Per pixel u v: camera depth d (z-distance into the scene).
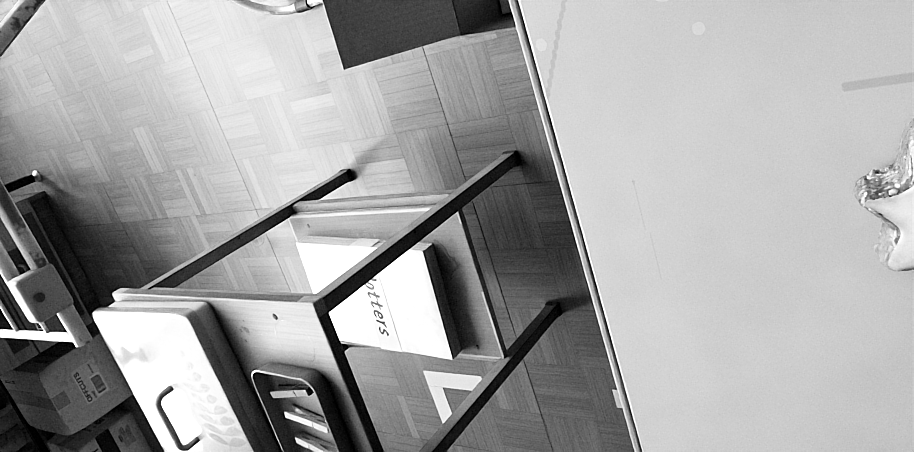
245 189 1.695
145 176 1.910
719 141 0.246
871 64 0.211
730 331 0.275
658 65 0.246
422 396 1.670
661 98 0.250
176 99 1.689
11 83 2.087
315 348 0.873
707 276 0.270
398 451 1.822
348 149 1.449
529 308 1.370
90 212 2.166
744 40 0.227
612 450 1.413
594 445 1.434
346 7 0.823
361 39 0.837
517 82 1.170
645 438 0.322
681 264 0.274
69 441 2.598
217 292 0.971
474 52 1.190
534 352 1.413
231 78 1.550
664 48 0.242
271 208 1.672
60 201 2.243
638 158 0.265
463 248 1.141
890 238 0.221
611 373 1.329
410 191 1.406
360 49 0.840
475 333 1.210
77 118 1.970
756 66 0.229
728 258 0.262
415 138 1.341
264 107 1.533
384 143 1.389
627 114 0.260
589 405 1.394
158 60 1.662
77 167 2.090
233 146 1.649
